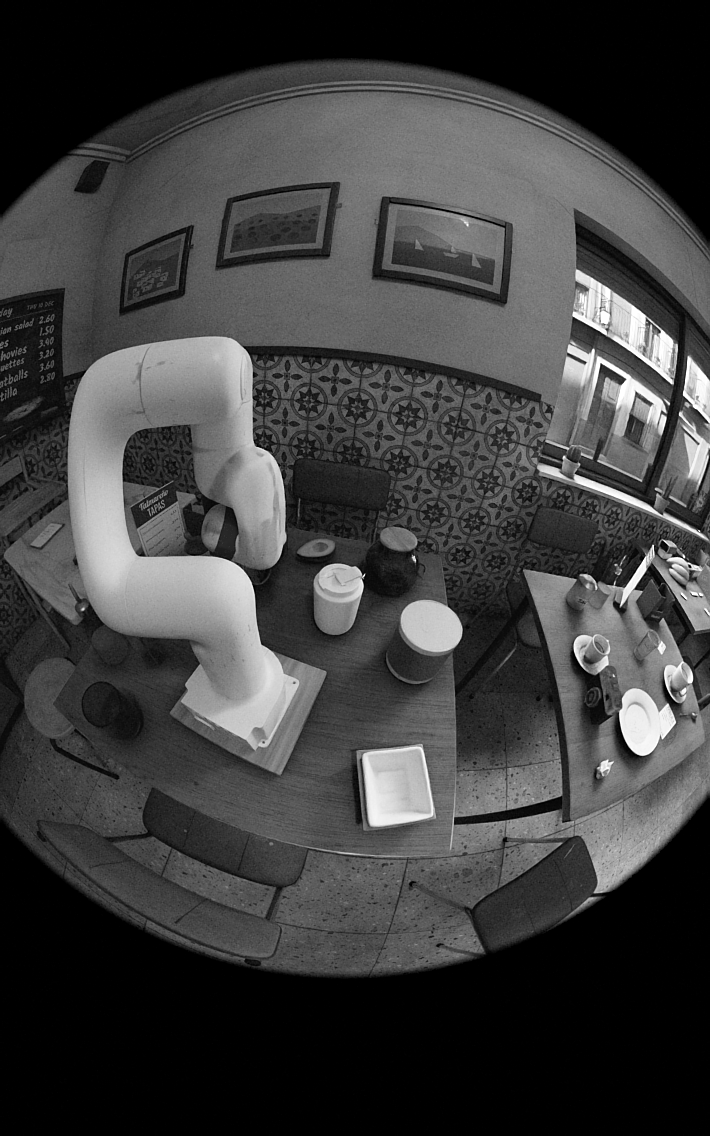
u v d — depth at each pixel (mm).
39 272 386
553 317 702
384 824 206
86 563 176
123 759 231
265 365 1040
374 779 278
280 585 612
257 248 757
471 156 351
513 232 551
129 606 192
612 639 493
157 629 203
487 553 1297
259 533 339
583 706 357
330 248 739
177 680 382
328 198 606
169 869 258
